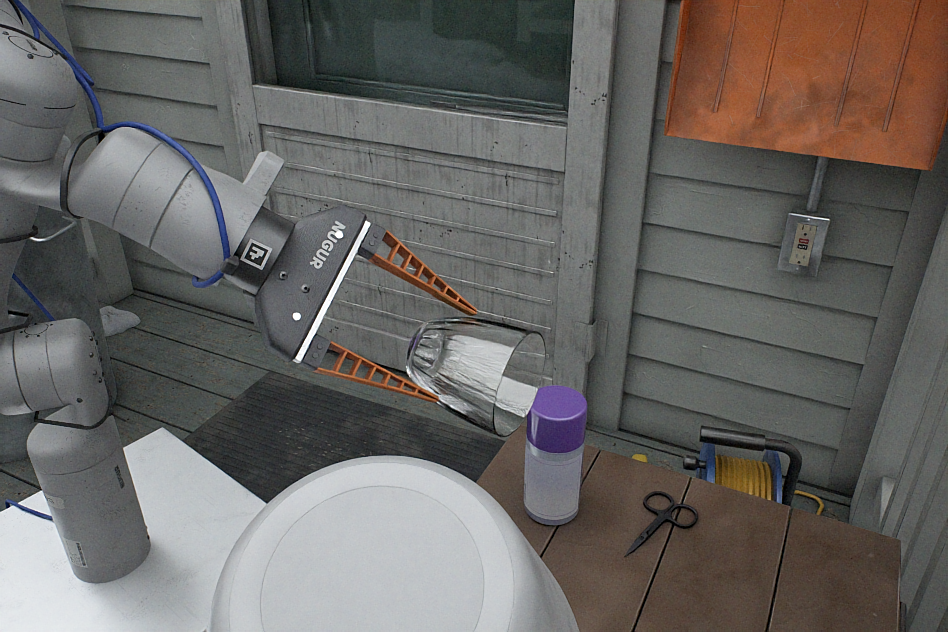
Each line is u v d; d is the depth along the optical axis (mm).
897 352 1434
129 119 2094
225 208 520
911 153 1179
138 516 934
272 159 584
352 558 319
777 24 1225
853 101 1205
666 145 1462
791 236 1388
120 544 912
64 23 1984
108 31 1985
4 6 560
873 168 1319
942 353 1136
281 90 1745
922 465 1078
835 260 1420
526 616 308
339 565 317
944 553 847
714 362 1620
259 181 580
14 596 906
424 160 1663
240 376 1986
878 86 1187
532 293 1695
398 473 346
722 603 738
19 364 773
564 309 1664
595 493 870
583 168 1497
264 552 320
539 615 319
